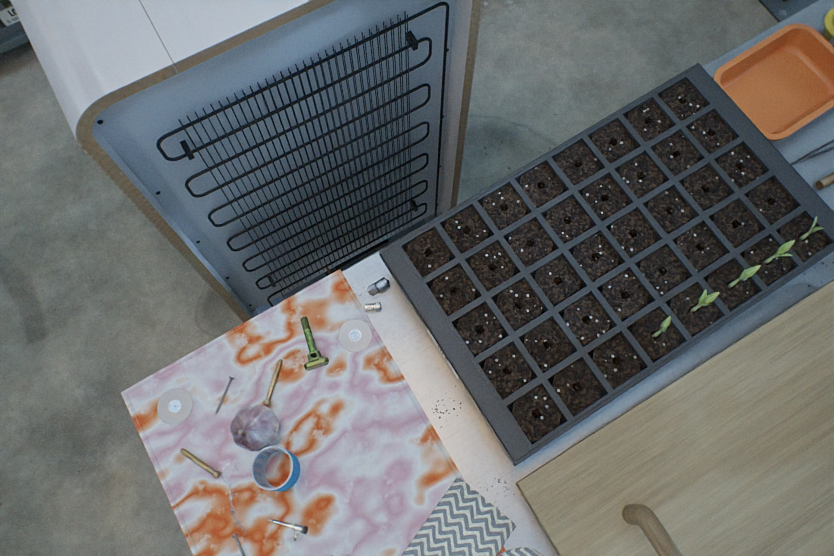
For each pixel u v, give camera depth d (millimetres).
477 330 868
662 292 863
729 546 782
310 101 1006
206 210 1109
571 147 933
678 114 949
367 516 828
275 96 953
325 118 1036
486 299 857
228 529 824
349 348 895
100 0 772
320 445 856
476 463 849
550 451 853
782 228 892
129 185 882
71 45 754
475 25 988
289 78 905
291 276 1523
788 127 991
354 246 1568
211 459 851
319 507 831
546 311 859
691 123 944
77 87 742
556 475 808
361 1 883
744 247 879
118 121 836
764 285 862
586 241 887
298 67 927
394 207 1454
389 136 1218
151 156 924
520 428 804
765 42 1012
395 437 858
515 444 798
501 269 875
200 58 759
